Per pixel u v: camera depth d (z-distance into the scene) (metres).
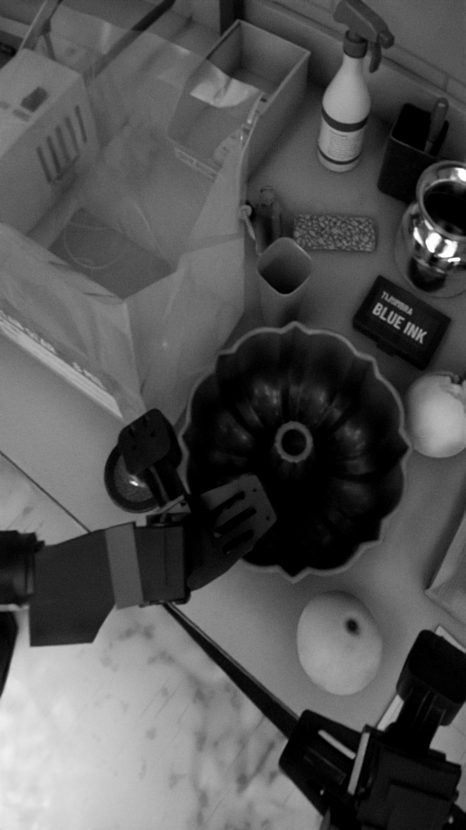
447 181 0.749
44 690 0.761
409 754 0.301
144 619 0.788
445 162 0.741
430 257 0.742
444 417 0.651
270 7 0.877
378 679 0.644
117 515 0.712
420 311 0.772
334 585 0.678
